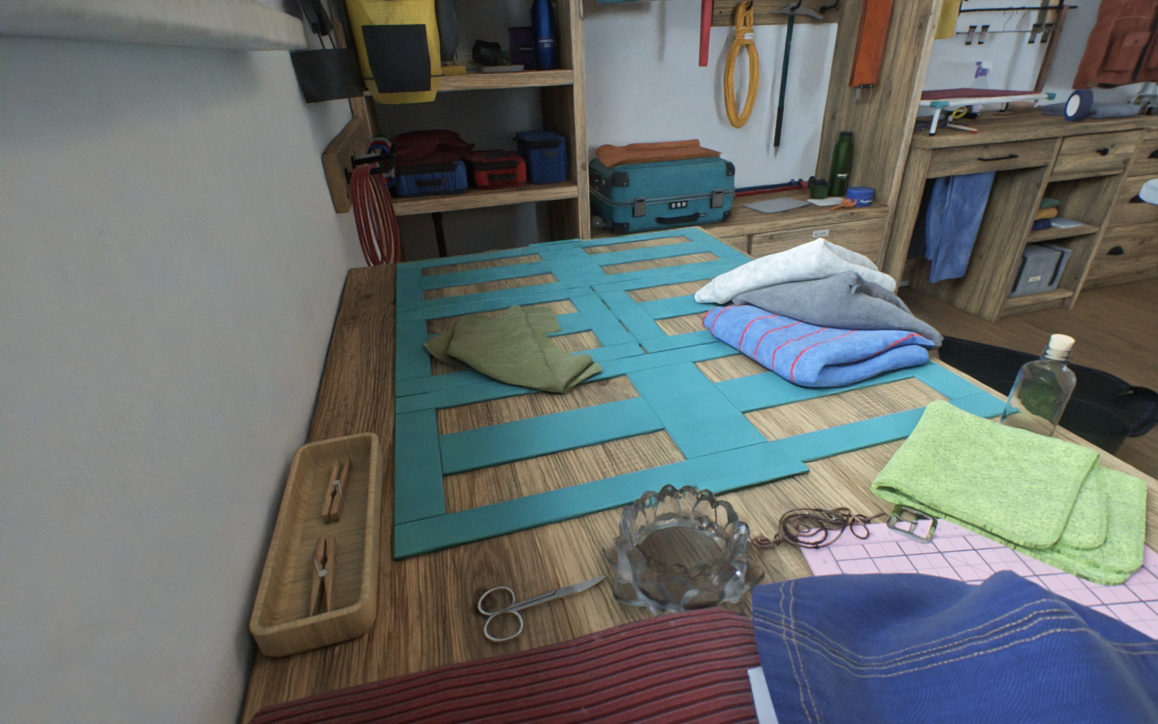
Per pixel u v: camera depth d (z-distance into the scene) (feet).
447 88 5.344
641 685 0.906
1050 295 8.939
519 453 1.698
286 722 0.885
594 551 1.373
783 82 7.624
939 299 9.682
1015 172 8.087
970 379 1.996
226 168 1.564
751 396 1.925
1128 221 9.018
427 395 2.010
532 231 7.856
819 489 1.534
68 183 0.851
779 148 8.335
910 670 0.973
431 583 1.307
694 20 7.189
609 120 7.460
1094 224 8.593
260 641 1.116
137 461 0.902
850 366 1.972
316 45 3.747
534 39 5.587
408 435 1.800
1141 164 8.523
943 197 7.760
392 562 1.366
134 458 0.896
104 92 0.998
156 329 1.034
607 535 1.417
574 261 3.239
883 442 1.689
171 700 0.881
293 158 2.440
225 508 1.188
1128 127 7.612
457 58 6.009
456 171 5.869
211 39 1.080
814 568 1.289
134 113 1.094
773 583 1.155
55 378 0.750
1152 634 1.118
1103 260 9.278
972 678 0.912
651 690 0.898
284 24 1.703
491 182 6.043
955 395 1.884
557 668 0.946
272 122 2.179
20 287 0.716
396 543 1.400
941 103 6.752
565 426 1.811
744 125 8.019
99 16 0.640
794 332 2.108
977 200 7.770
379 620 1.226
